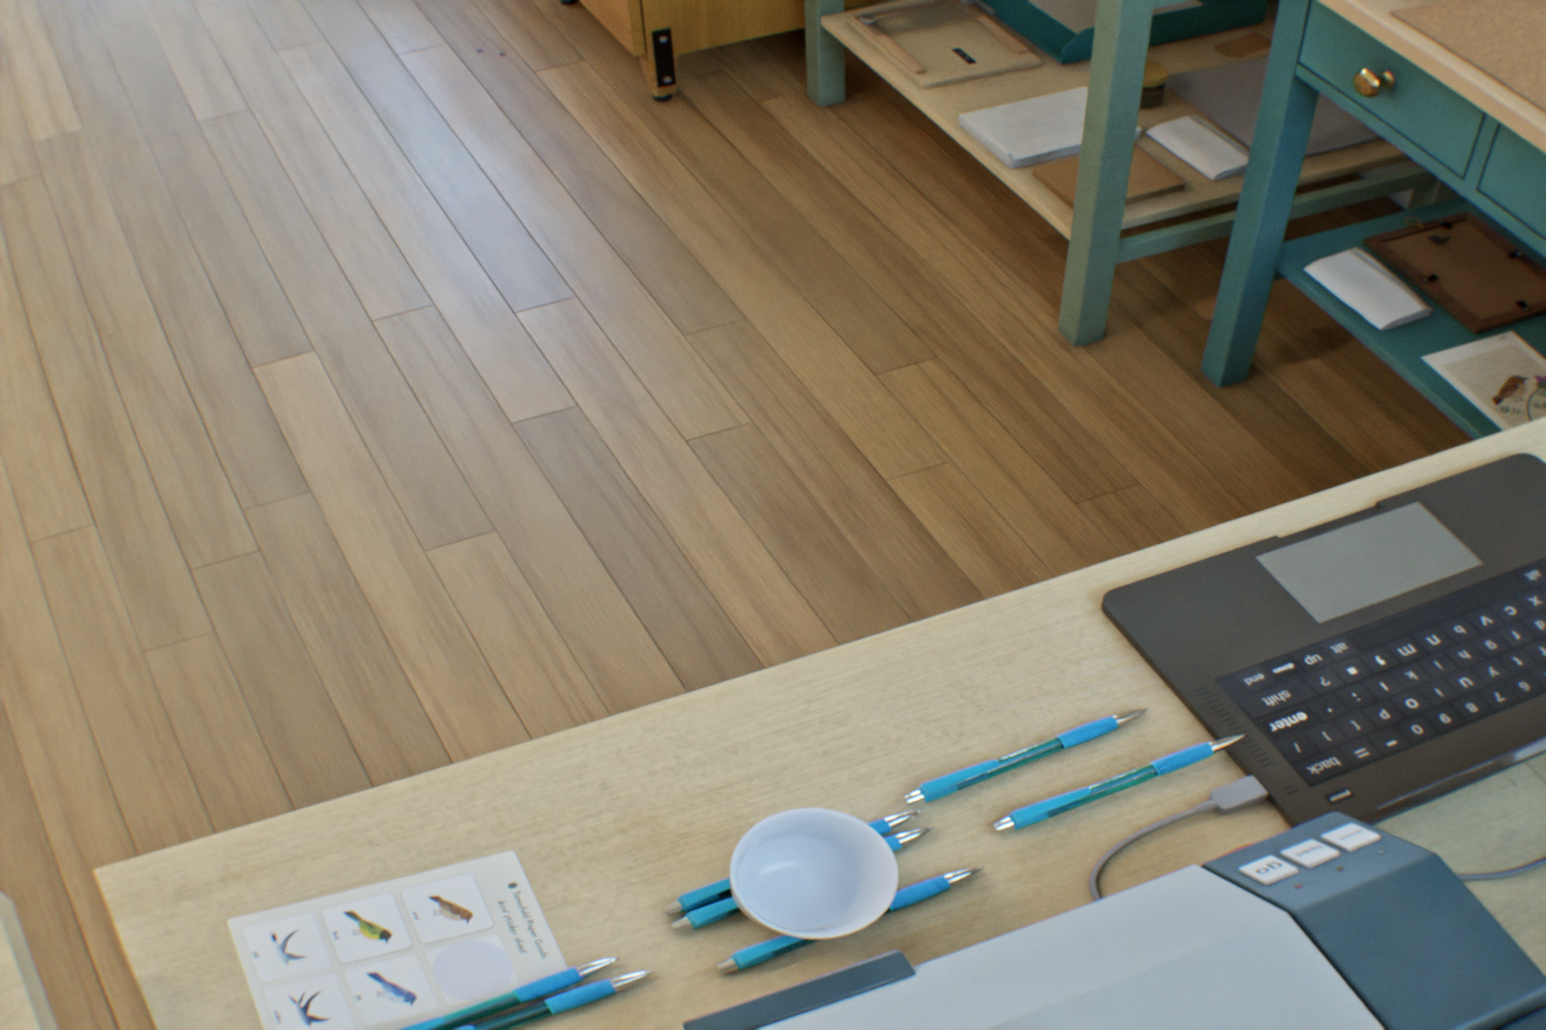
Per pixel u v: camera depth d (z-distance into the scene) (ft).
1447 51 5.080
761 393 7.429
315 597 6.691
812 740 3.261
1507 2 5.284
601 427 7.308
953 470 7.092
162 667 6.459
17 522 7.001
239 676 6.426
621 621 6.583
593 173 8.564
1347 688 3.270
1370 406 7.307
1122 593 3.450
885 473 7.089
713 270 8.008
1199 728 3.256
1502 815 3.091
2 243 8.352
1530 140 4.862
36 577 6.787
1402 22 5.200
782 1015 2.511
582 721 6.263
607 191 8.456
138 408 7.464
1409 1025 2.316
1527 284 6.680
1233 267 6.861
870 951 2.945
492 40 9.499
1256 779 3.134
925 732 3.268
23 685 6.403
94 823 5.963
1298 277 6.759
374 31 9.625
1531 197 5.128
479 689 6.371
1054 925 2.611
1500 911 2.947
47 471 7.206
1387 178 7.518
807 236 8.169
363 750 6.185
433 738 6.219
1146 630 3.384
